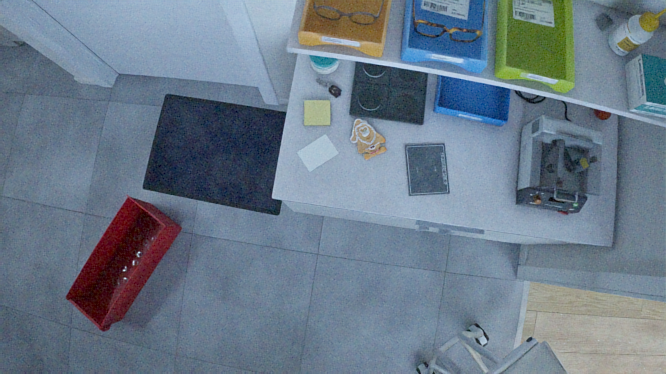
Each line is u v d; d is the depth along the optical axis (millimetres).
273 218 2064
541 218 1269
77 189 2074
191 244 2047
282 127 2107
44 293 2009
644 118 859
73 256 2034
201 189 2071
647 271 1093
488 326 2011
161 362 1979
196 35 1597
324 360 1990
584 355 1991
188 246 2047
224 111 2115
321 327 2008
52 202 2065
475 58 857
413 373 1984
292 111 1301
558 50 863
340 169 1282
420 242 2056
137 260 2033
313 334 2004
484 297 2027
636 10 868
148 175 2081
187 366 1980
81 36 1668
